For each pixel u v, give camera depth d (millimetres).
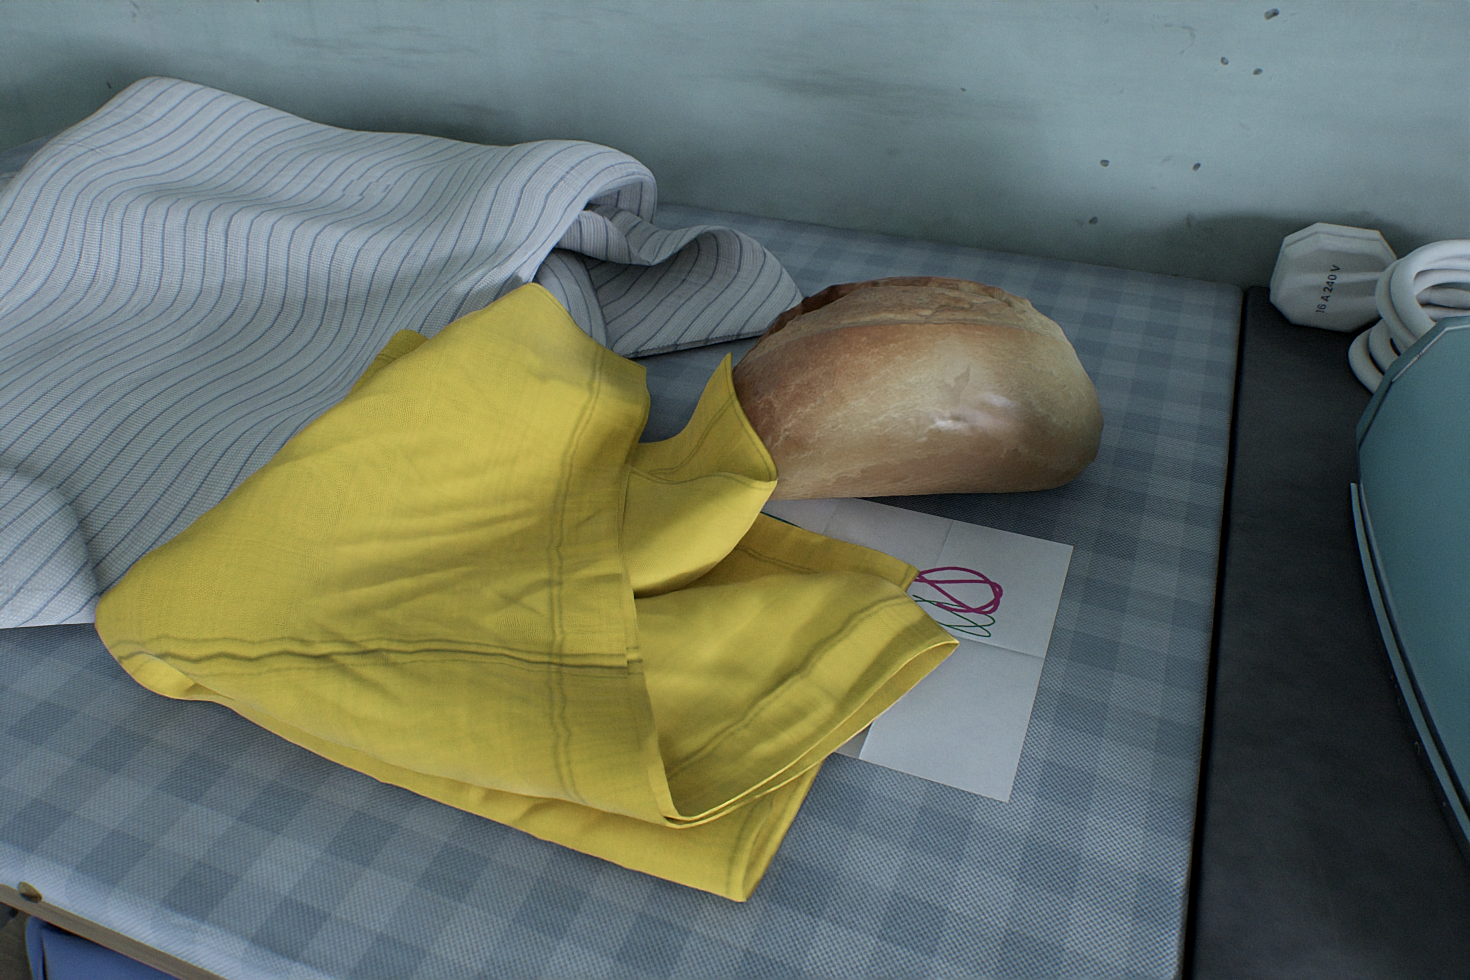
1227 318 568
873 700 354
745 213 689
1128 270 615
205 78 788
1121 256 619
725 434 414
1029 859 312
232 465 437
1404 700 350
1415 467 383
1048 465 412
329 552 372
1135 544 423
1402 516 383
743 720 345
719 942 293
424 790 329
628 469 454
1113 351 542
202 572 348
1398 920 296
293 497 376
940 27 588
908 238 654
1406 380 419
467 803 323
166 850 317
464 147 643
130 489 436
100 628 349
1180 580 406
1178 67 557
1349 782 332
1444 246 515
